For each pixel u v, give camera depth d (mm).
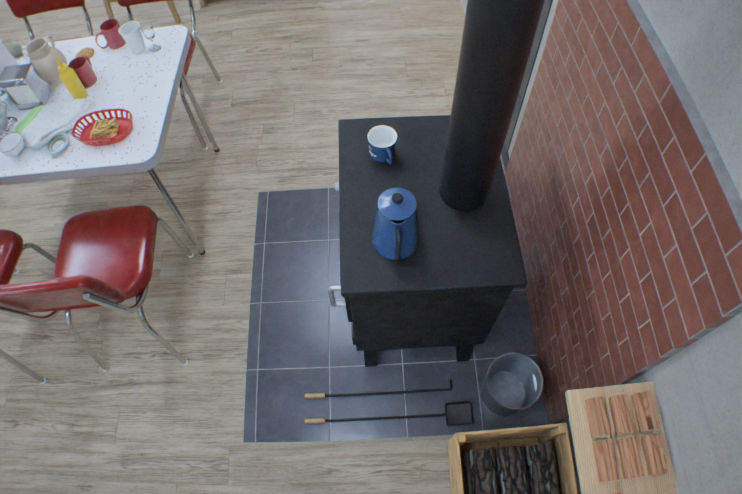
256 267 2274
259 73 2885
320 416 1955
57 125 1702
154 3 3298
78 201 2487
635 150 1185
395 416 1938
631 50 1152
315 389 2007
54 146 1671
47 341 2121
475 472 1640
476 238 1441
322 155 2573
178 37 1940
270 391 2005
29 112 1734
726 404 907
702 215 934
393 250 1371
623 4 1161
